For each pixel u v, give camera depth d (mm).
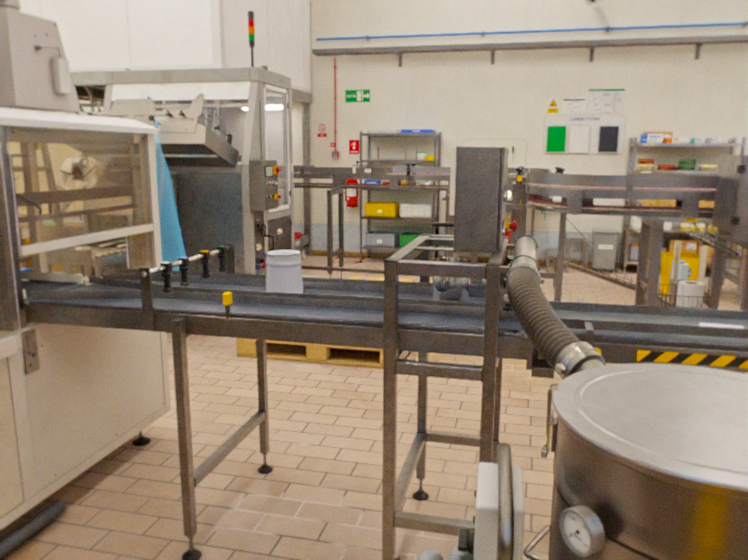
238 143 9017
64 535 2383
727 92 7488
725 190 3364
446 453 3059
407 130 8058
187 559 2231
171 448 3093
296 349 4678
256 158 5161
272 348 4698
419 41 8183
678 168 7500
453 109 8247
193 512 2222
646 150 7810
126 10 6248
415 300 2132
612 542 865
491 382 1834
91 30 6374
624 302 6254
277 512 2546
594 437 874
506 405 3653
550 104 7961
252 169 4992
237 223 5129
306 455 3030
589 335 1788
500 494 967
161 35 6214
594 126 7883
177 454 3032
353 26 8338
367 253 8844
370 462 2965
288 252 2376
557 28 7779
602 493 872
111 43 6351
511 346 1868
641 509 825
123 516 2511
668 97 7642
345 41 8399
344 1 8304
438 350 1922
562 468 969
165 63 6259
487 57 8029
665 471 786
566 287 6953
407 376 4121
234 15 6354
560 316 2038
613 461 850
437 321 1973
